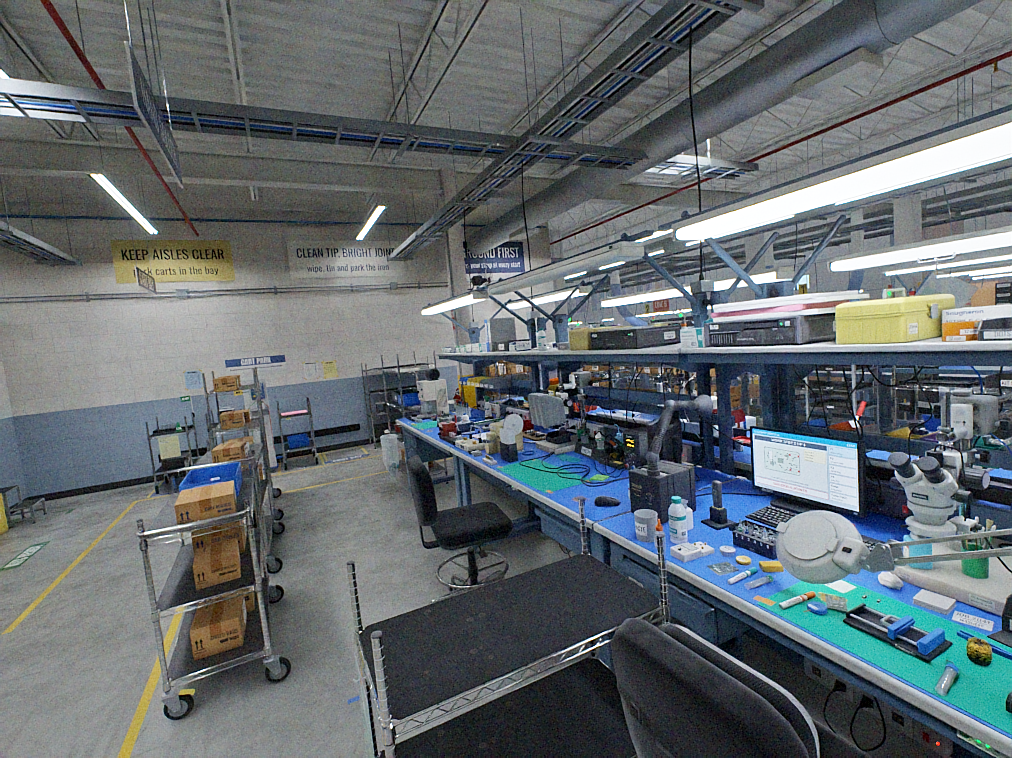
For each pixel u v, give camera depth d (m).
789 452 1.945
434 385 5.157
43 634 3.125
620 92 3.077
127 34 4.057
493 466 2.986
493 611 1.547
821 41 3.057
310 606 3.170
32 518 5.545
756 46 5.143
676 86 5.888
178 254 7.060
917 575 1.327
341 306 8.107
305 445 7.175
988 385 3.654
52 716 2.361
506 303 5.586
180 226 7.067
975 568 1.273
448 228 6.182
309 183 5.678
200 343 7.235
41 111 2.894
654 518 1.748
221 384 4.666
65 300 6.504
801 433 1.894
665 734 0.958
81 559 4.338
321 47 4.512
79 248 6.571
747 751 0.798
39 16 3.800
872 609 1.236
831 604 1.280
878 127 7.890
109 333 6.751
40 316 6.421
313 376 7.954
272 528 4.209
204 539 2.712
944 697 0.957
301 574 3.644
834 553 1.269
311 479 6.379
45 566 4.252
